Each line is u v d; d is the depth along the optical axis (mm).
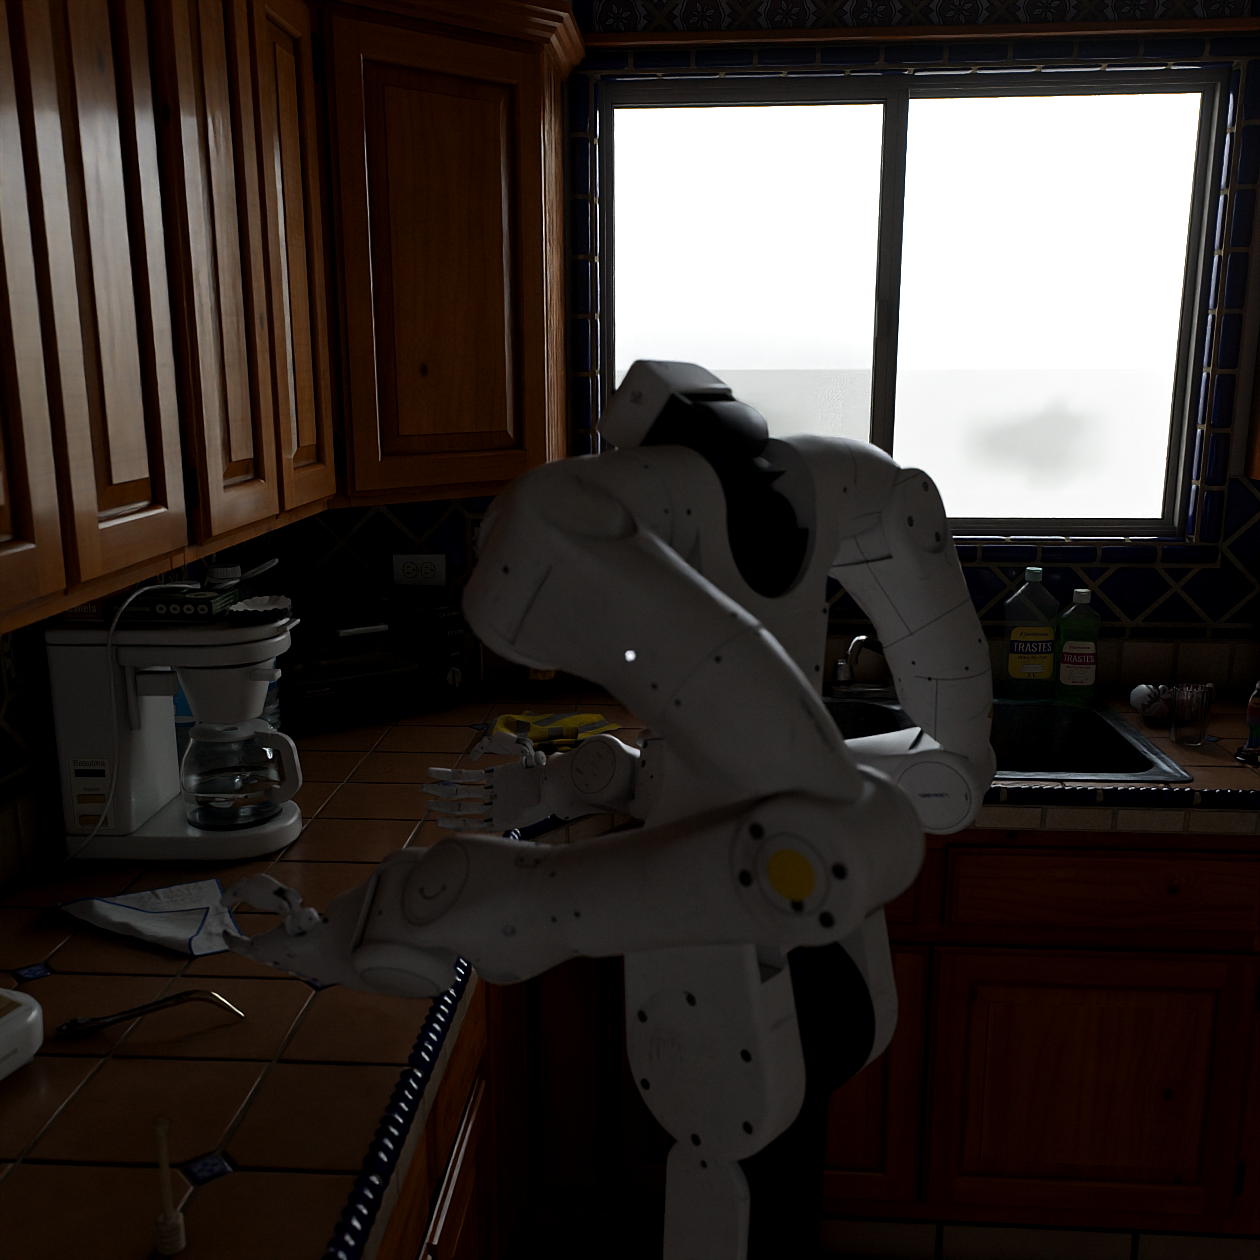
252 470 1665
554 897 836
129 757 1724
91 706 1695
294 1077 1221
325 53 1901
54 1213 1030
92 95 1209
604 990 2199
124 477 1280
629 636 757
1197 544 2575
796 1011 1013
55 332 1142
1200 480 2548
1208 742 2282
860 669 2674
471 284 2125
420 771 2132
